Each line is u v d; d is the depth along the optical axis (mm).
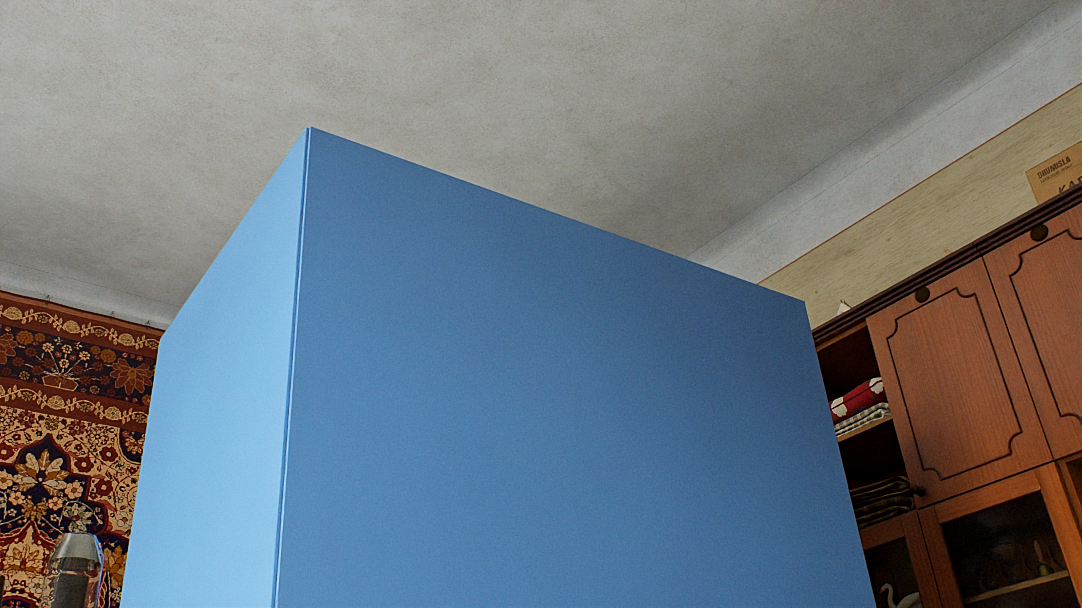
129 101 3489
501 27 3307
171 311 4683
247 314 1742
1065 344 2646
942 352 2941
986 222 3447
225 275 1945
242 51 3323
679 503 1812
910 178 3761
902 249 3705
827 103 3741
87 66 3335
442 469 1550
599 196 4149
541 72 3500
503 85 3544
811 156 4012
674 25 3350
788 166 4058
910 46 3510
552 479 1667
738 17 3338
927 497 2857
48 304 4363
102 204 3977
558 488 1666
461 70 3466
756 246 4339
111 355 4426
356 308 1598
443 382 1630
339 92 3520
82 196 3925
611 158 3938
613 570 1652
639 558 1697
